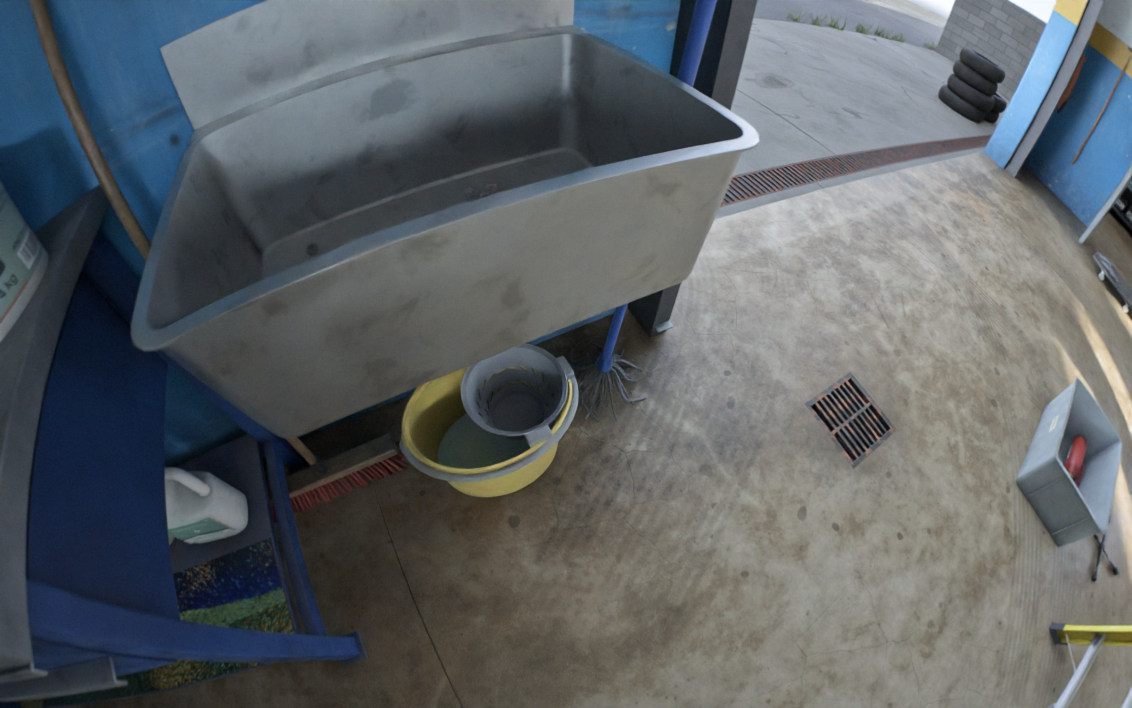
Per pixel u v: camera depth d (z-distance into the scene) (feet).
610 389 3.866
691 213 1.508
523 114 2.196
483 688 2.645
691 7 2.117
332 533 3.223
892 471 3.636
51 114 0.898
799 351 4.418
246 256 1.716
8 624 0.358
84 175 1.216
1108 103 5.353
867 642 2.756
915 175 7.123
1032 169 9.068
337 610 2.873
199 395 2.638
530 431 2.807
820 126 7.819
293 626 2.274
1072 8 4.067
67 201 1.220
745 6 1.904
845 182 6.538
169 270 1.010
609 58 1.833
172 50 1.134
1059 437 3.007
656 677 2.722
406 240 0.981
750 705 2.561
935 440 3.817
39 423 0.899
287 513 2.786
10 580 0.433
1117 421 3.874
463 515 3.396
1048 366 4.463
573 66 2.071
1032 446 3.634
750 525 3.391
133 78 1.104
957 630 2.683
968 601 2.823
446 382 3.262
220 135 1.461
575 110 2.268
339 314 1.100
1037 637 2.435
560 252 1.355
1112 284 6.191
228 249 1.524
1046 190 8.549
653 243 1.552
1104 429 3.165
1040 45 5.612
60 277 0.985
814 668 2.684
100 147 1.196
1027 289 5.443
